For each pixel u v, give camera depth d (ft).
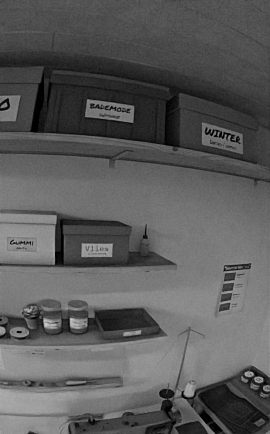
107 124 2.342
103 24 1.679
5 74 1.905
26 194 2.931
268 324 4.560
